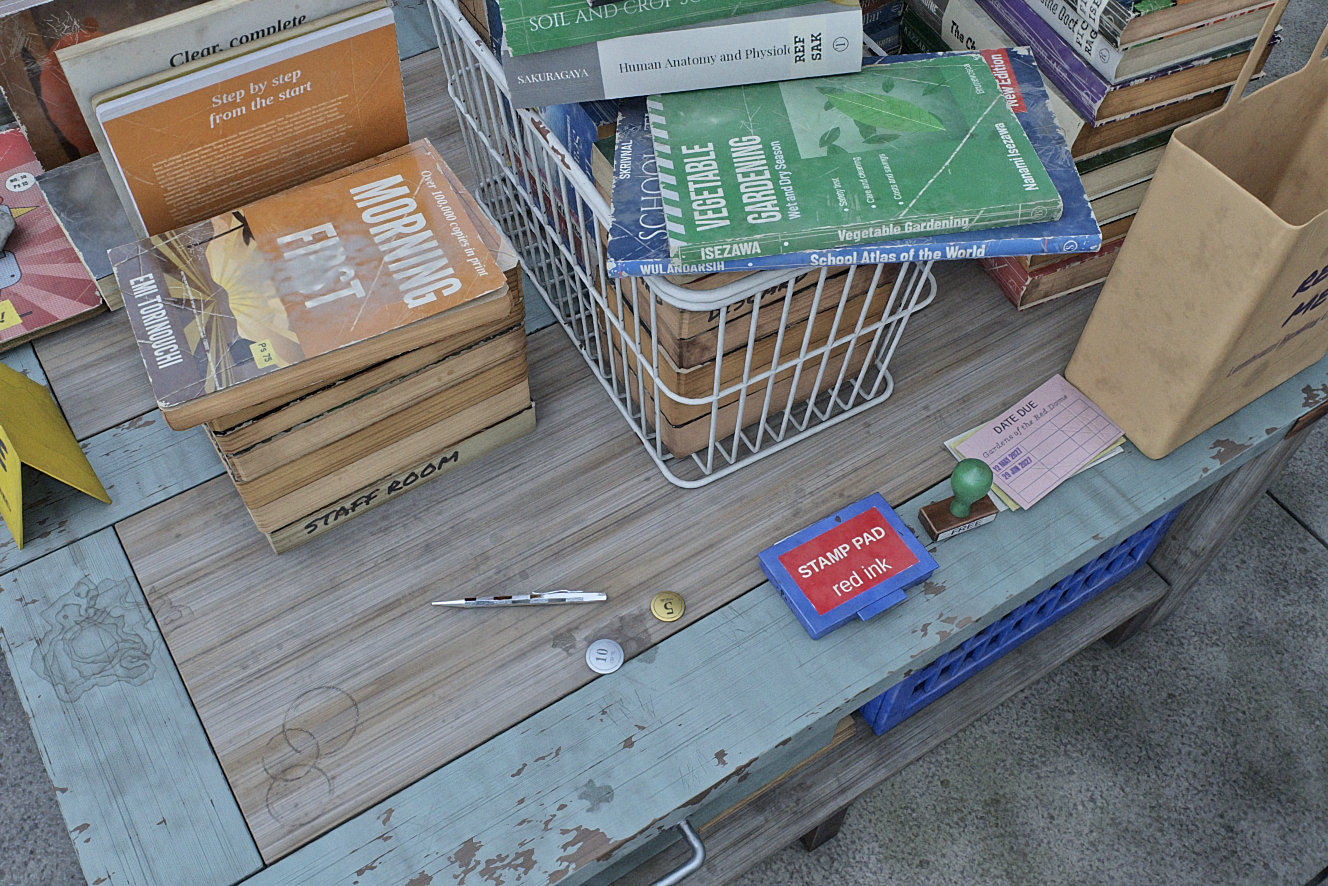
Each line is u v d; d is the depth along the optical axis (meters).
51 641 0.879
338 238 0.822
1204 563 1.420
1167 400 0.944
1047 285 1.075
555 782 0.826
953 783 1.409
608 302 0.954
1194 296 0.876
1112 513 0.961
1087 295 1.097
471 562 0.924
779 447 0.986
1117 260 0.925
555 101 0.835
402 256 0.814
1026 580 0.924
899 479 0.976
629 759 0.836
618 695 0.864
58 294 1.048
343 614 0.896
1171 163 0.839
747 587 0.916
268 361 0.757
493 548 0.931
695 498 0.962
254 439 0.818
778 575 0.904
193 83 0.766
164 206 0.832
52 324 1.030
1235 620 1.539
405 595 0.906
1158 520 1.339
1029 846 1.368
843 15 0.798
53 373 1.021
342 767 0.829
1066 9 0.902
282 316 0.780
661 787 0.825
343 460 0.887
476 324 0.803
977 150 0.759
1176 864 1.360
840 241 0.723
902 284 1.100
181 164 0.811
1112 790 1.408
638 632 0.893
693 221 0.732
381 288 0.796
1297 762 1.432
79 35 0.958
